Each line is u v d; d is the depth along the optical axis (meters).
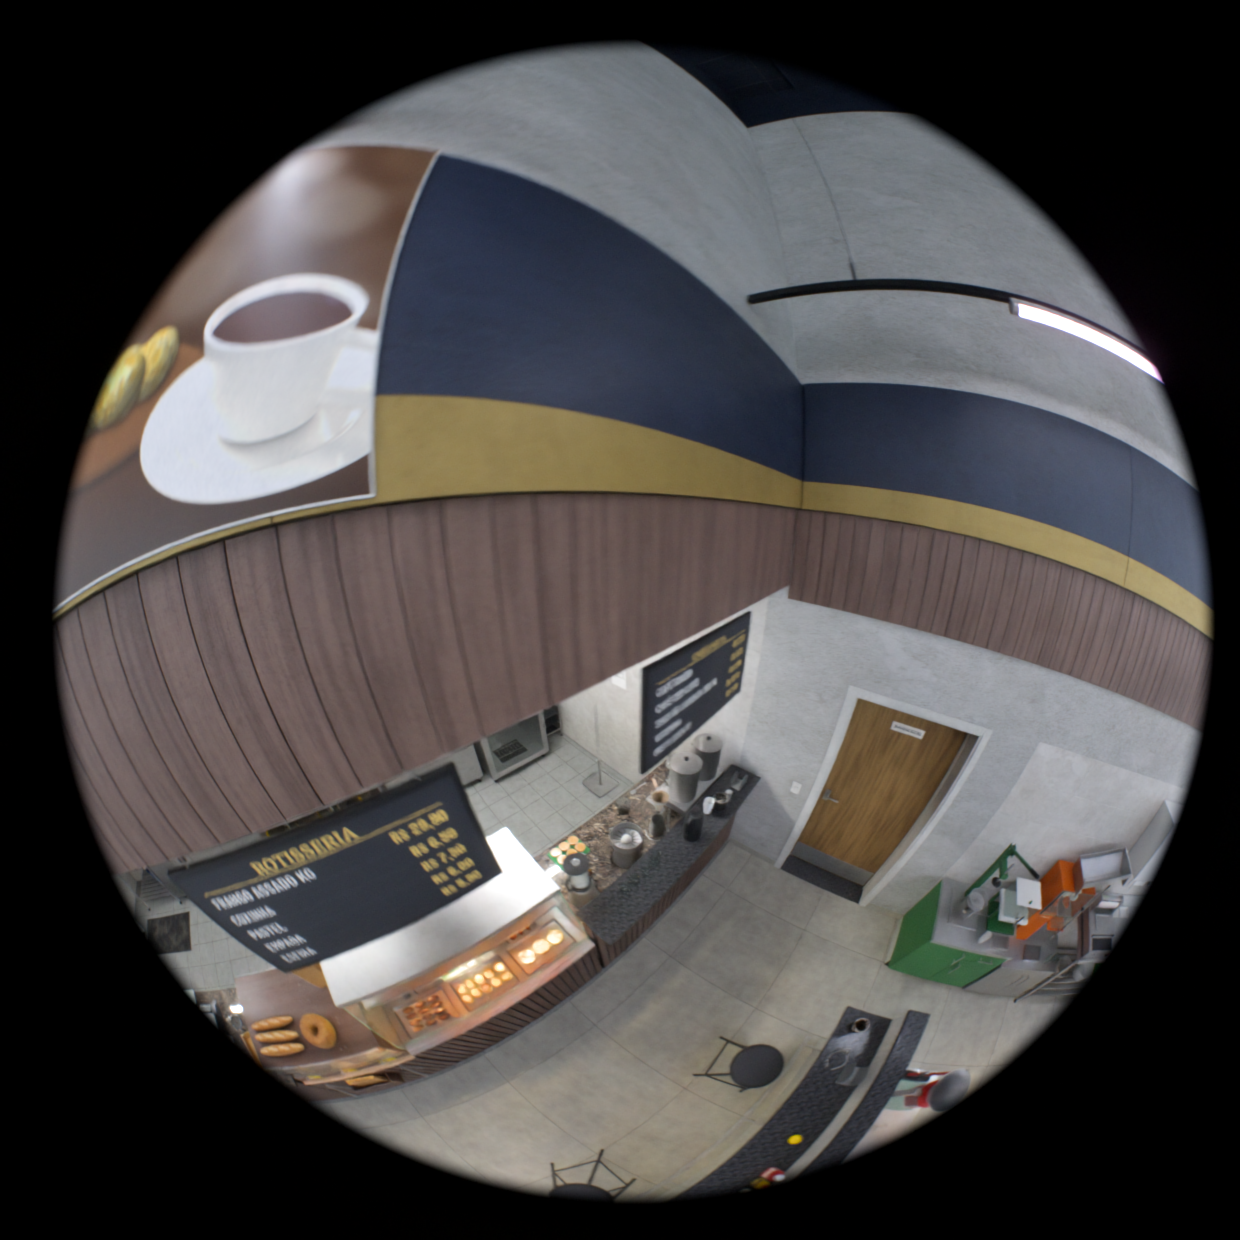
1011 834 1.040
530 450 0.554
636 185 0.471
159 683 0.148
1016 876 0.919
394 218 0.180
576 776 3.964
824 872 2.443
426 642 0.532
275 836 0.351
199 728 0.211
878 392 1.274
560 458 0.606
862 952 1.526
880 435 1.360
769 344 1.265
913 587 1.486
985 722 1.257
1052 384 0.493
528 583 0.669
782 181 0.853
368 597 0.437
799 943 1.800
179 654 0.184
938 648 1.448
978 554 1.168
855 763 2.138
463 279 0.338
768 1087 0.607
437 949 0.901
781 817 2.483
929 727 1.691
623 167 0.405
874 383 1.268
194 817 0.168
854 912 1.934
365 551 0.418
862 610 1.736
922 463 1.247
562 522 0.693
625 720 3.638
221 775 0.238
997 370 0.738
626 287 0.574
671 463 0.854
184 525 0.156
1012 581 1.042
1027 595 0.983
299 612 0.352
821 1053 0.515
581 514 0.725
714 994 1.497
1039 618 0.940
